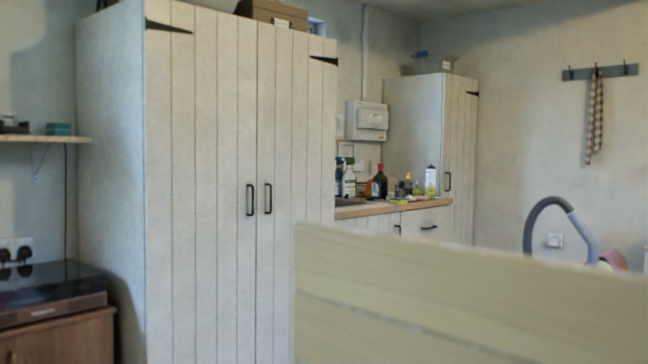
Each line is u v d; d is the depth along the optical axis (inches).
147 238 67.10
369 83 138.10
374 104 134.93
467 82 136.47
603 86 119.62
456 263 23.79
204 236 73.51
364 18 133.56
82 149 81.39
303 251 31.22
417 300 25.42
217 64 73.38
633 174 115.99
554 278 20.66
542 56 129.21
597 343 19.63
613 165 118.78
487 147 140.59
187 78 69.97
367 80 137.40
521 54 132.96
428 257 24.86
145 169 66.59
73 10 82.04
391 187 127.55
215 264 75.20
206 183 73.21
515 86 134.39
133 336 70.86
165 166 68.35
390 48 144.01
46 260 81.33
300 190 87.03
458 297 23.79
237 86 76.26
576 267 20.08
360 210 100.86
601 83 118.15
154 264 68.05
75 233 84.32
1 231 76.52
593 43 120.78
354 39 132.50
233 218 77.08
